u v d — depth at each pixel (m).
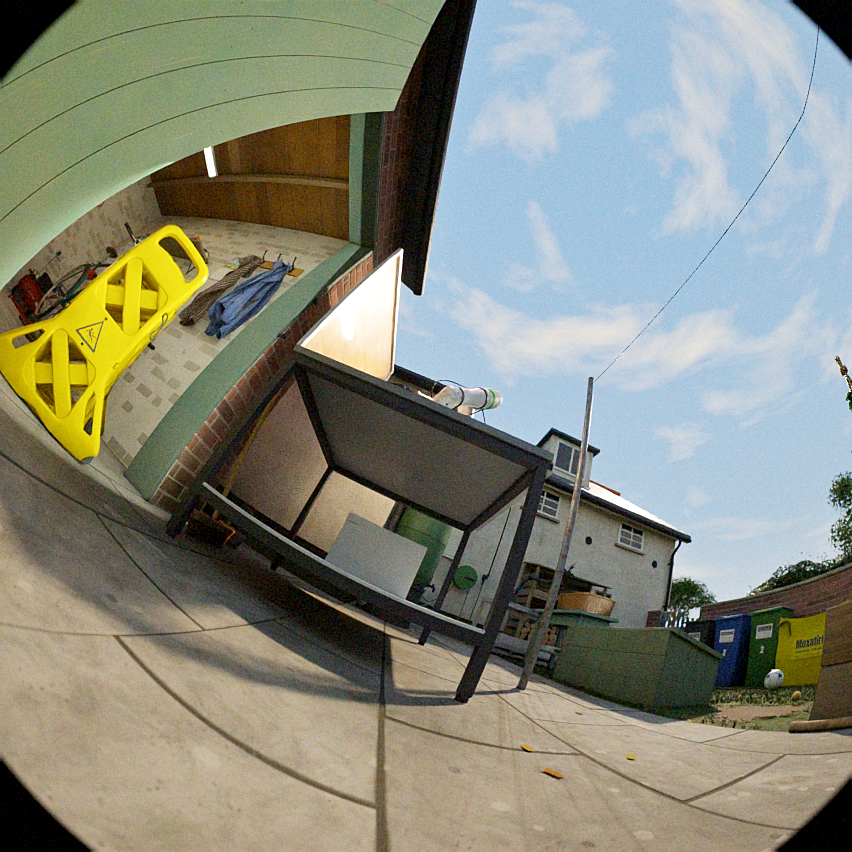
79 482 0.427
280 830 0.065
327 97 0.737
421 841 0.095
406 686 0.638
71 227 1.447
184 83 0.275
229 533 1.226
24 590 0.079
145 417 1.281
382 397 1.130
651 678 0.987
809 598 1.418
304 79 0.576
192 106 0.357
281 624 0.683
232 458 1.459
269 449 2.609
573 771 0.273
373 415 1.338
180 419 1.119
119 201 1.929
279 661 0.430
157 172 2.081
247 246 2.238
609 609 2.162
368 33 0.541
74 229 1.505
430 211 1.903
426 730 0.387
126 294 0.621
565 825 0.119
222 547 1.197
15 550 0.098
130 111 0.216
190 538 0.943
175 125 0.363
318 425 1.613
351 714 0.350
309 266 2.123
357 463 1.919
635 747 0.367
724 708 0.645
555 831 0.110
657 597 4.629
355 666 0.641
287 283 1.983
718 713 0.574
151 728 0.093
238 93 0.440
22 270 1.009
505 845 0.093
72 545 0.226
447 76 1.073
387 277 1.748
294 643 0.586
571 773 0.265
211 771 0.092
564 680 1.634
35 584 0.101
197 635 0.324
